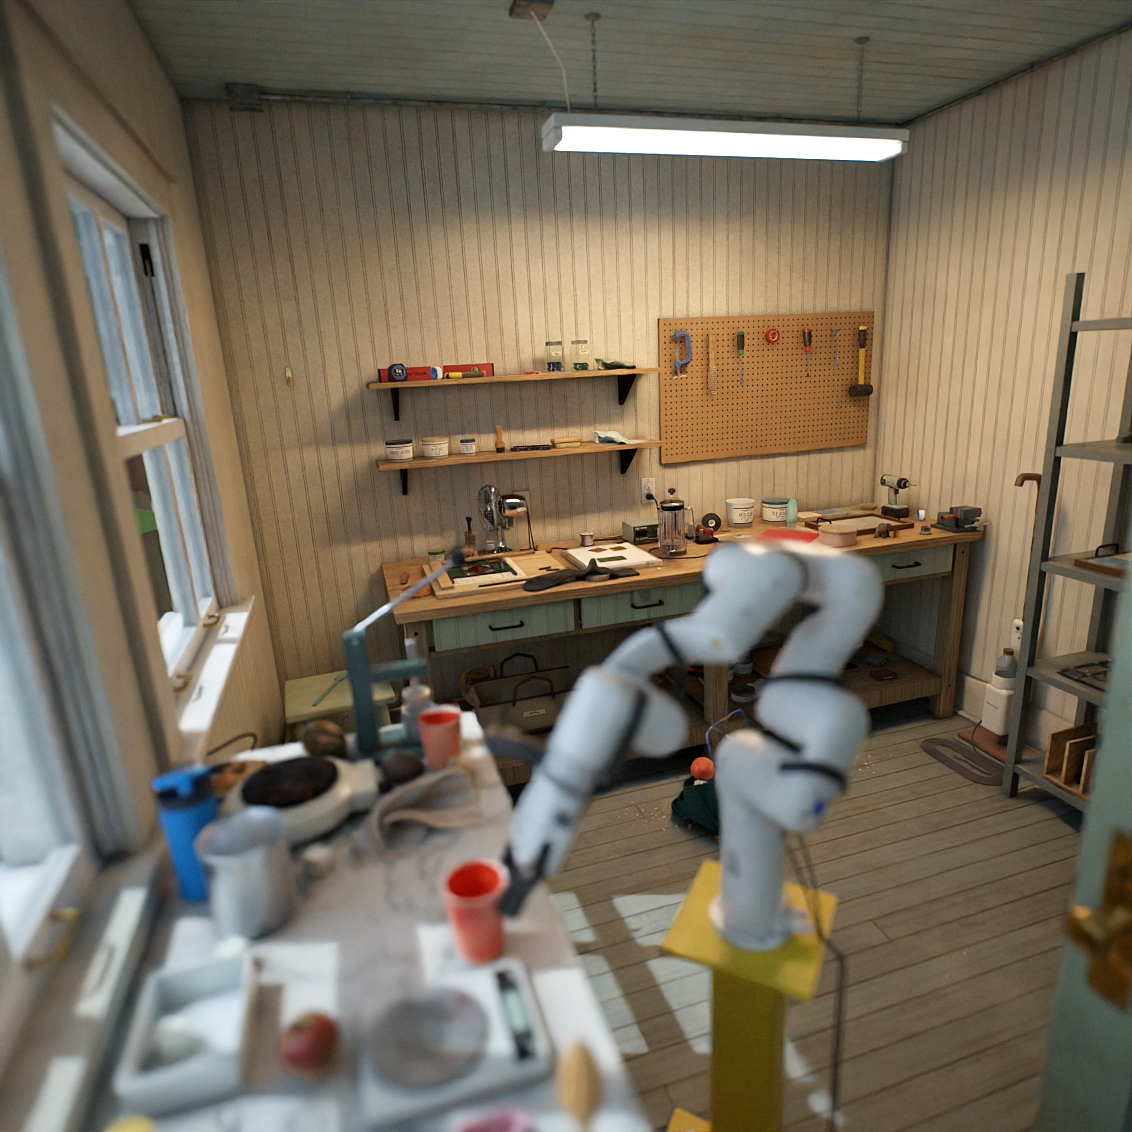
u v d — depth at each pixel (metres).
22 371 0.886
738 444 3.365
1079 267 2.536
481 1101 0.730
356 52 2.183
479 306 2.899
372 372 2.841
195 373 1.994
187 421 1.999
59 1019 0.790
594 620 2.613
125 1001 0.871
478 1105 0.726
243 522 2.639
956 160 2.961
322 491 2.894
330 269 2.710
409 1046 0.769
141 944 0.943
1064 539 2.723
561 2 1.948
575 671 3.428
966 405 3.072
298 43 2.103
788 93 2.722
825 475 3.572
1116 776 0.873
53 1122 0.678
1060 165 2.553
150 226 1.864
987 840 2.439
